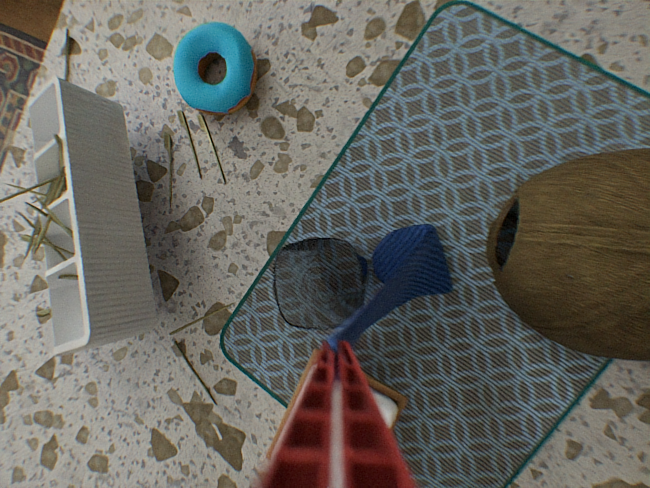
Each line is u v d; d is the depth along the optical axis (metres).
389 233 0.324
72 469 0.397
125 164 0.330
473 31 0.313
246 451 0.355
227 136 0.363
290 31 0.350
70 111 0.296
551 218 0.230
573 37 0.299
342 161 0.336
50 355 0.405
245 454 0.355
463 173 0.313
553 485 0.298
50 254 0.347
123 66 0.389
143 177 0.382
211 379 0.363
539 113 0.301
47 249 0.347
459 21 0.315
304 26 0.347
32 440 0.408
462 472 0.311
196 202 0.369
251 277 0.356
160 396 0.375
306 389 0.101
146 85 0.383
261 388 0.352
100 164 0.306
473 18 0.313
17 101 1.410
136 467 0.380
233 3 0.363
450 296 0.314
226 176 0.363
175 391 0.372
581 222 0.213
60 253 0.343
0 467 0.417
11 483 0.414
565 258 0.218
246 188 0.358
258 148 0.356
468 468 0.310
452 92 0.316
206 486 0.363
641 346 0.205
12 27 1.425
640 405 0.286
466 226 0.312
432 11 0.323
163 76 0.379
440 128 0.318
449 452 0.313
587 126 0.294
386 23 0.331
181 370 0.371
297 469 0.073
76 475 0.396
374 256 0.325
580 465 0.295
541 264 0.231
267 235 0.353
